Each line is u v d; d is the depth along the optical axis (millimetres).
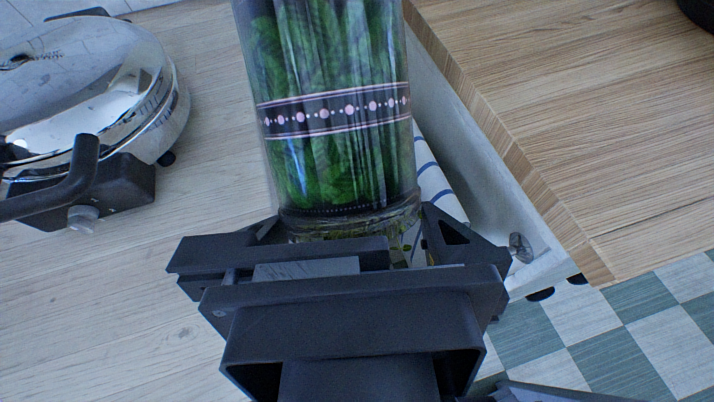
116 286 280
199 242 124
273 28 113
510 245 396
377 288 100
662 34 411
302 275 110
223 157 347
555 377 981
